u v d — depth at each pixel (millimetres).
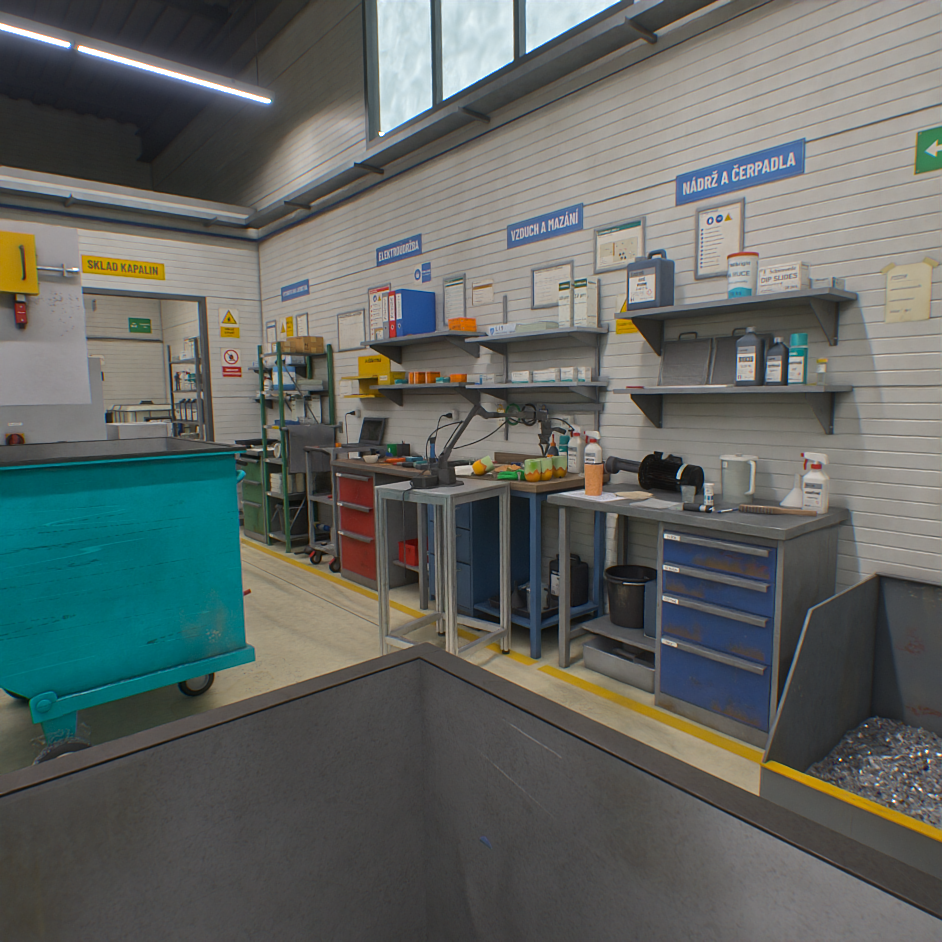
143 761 638
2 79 7502
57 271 2276
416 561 4366
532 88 3642
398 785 848
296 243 6101
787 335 2773
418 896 886
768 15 2711
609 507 2841
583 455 3602
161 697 2936
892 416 2498
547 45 3613
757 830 511
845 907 464
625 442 3460
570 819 668
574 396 3699
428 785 864
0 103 8081
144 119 8861
